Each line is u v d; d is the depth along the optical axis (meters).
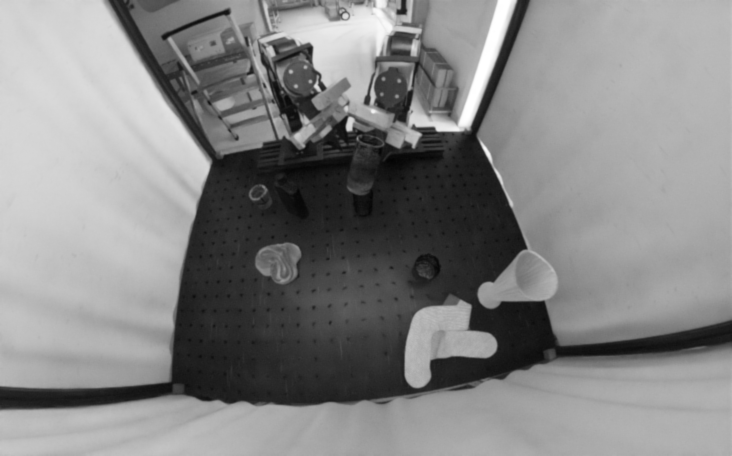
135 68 0.475
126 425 0.243
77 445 0.131
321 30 3.721
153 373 0.507
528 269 0.532
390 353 0.616
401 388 0.571
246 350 0.620
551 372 0.461
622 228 0.372
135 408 0.337
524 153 0.709
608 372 0.300
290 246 0.729
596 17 0.288
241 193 0.882
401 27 0.453
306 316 0.669
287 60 0.369
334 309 0.677
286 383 0.580
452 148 0.964
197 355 0.606
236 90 1.567
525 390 0.396
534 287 0.512
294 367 0.601
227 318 0.663
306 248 0.768
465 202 0.835
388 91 0.376
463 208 0.824
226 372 0.587
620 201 0.374
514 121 0.729
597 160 0.420
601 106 0.373
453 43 1.856
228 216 0.835
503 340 0.612
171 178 0.717
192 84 2.563
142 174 0.567
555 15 0.398
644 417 0.128
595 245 0.456
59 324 0.266
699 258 0.192
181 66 1.139
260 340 0.635
